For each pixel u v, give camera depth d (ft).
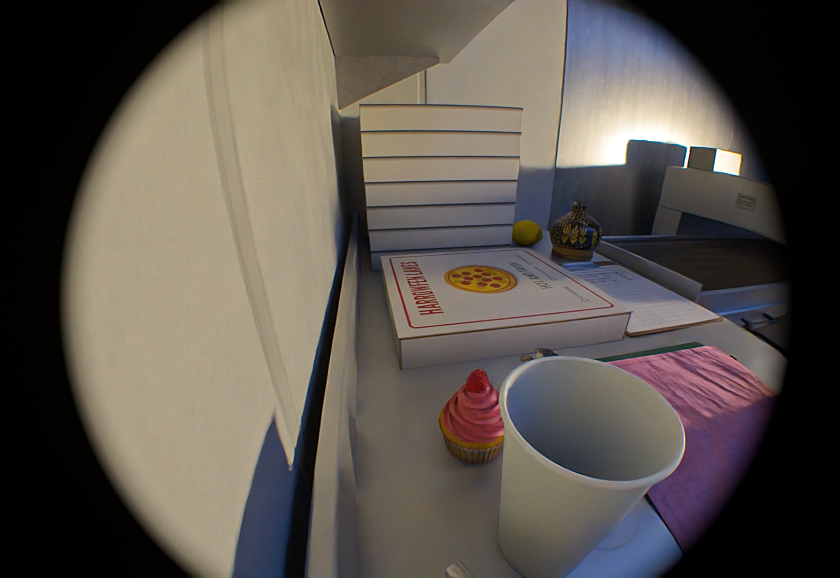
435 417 1.059
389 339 1.503
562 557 0.516
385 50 2.253
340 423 0.705
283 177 0.737
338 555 0.457
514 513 0.542
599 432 0.632
